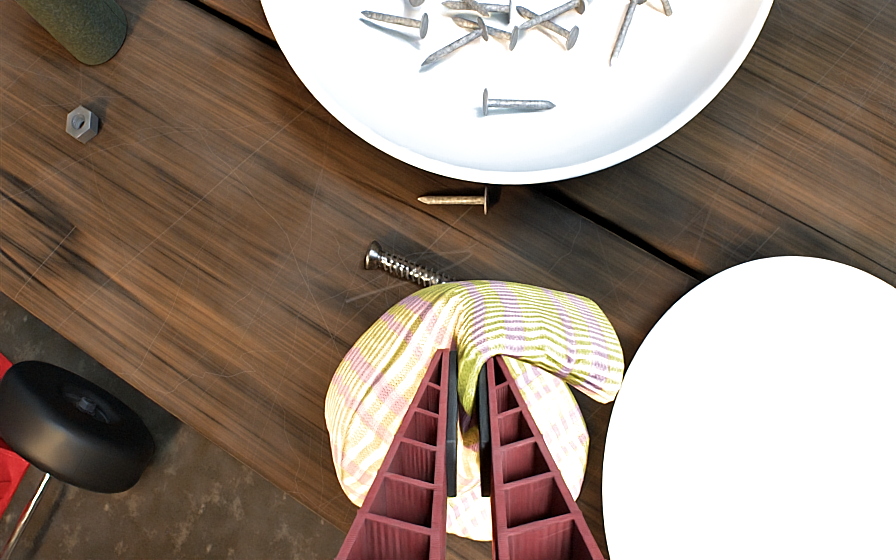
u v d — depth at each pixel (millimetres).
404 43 281
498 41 279
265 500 1038
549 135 258
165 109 293
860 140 268
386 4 286
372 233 275
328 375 265
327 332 268
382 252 265
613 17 276
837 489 235
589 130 254
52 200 288
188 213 282
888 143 267
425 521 106
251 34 309
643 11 274
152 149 290
